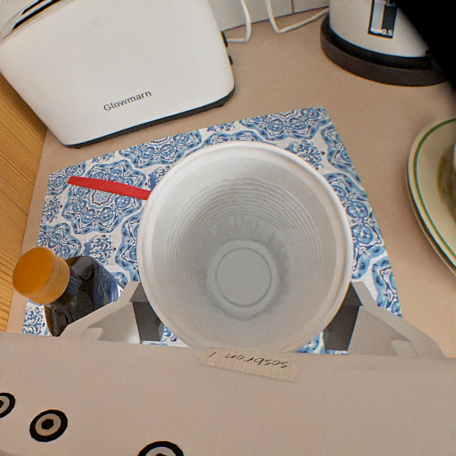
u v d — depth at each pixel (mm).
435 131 112
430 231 114
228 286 162
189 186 98
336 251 64
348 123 186
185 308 109
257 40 275
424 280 127
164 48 228
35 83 301
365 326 58
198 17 192
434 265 122
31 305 361
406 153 145
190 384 55
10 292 388
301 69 228
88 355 74
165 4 185
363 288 64
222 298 165
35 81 298
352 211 175
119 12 202
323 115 204
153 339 110
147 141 339
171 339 251
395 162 152
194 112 296
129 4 192
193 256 140
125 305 104
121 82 280
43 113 351
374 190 164
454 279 109
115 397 60
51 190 411
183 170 91
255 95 261
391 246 149
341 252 62
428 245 127
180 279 122
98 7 201
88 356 74
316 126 207
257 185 92
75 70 275
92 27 222
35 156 451
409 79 134
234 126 268
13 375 77
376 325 54
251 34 283
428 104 128
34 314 354
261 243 148
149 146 332
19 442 58
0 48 265
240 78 279
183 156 298
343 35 167
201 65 237
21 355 83
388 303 143
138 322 109
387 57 139
